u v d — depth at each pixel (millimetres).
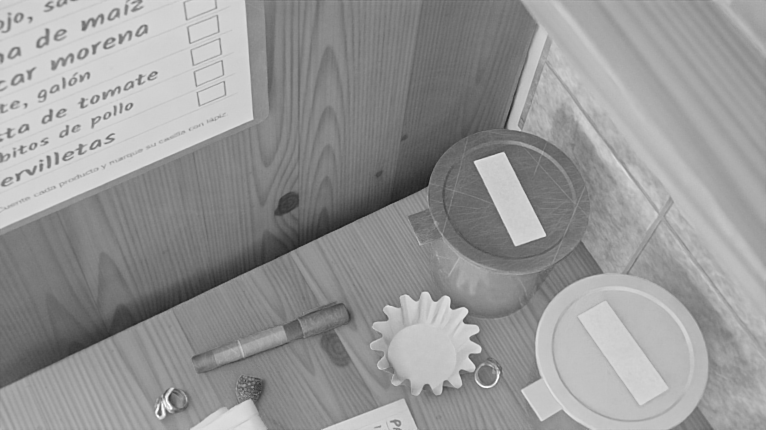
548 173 874
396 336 939
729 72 384
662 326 821
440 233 842
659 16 393
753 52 389
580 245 991
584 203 862
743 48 389
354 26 775
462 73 920
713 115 375
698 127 373
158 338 924
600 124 872
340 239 977
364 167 972
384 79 860
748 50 389
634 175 858
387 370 897
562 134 937
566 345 809
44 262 823
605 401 791
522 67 984
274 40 738
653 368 803
